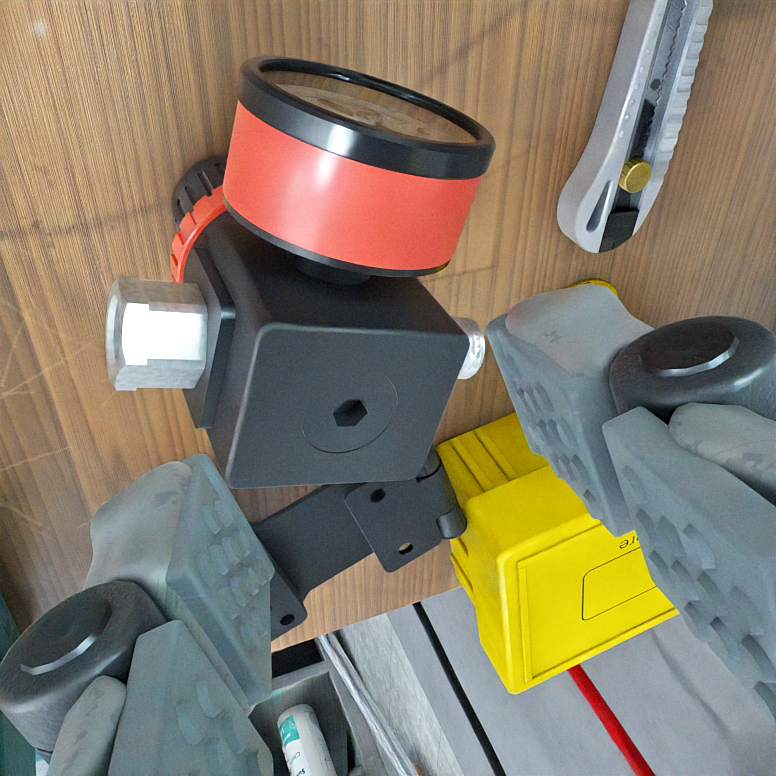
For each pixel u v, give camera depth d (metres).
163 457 0.246
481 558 0.265
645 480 0.056
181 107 0.186
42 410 0.219
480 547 0.261
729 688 0.435
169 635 0.058
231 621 0.071
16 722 0.058
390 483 0.232
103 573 0.070
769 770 0.420
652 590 0.301
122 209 0.195
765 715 0.051
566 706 0.637
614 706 0.562
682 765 0.497
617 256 0.271
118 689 0.054
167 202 0.198
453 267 0.246
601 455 0.069
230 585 0.075
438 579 0.346
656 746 0.521
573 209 0.240
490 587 0.269
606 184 0.239
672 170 0.258
